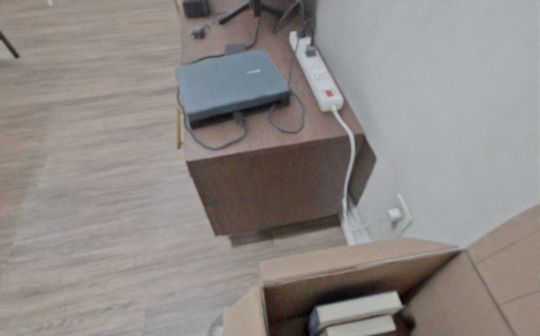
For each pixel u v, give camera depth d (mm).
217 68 744
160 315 945
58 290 994
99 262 1050
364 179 914
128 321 935
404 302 633
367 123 830
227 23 994
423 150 605
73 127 1461
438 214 593
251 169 709
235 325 443
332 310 468
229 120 705
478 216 492
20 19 2132
